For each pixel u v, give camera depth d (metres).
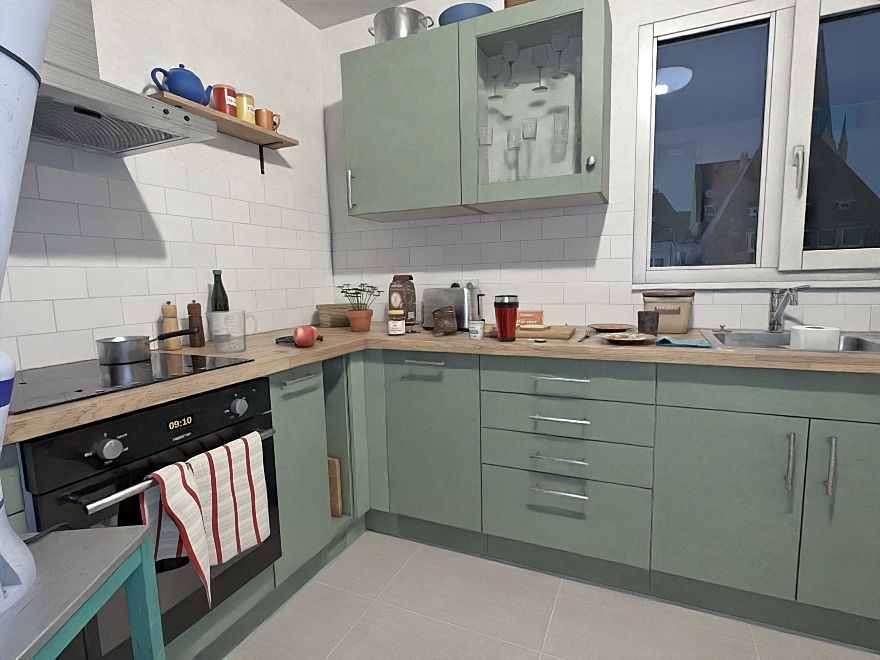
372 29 2.138
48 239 1.390
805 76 1.659
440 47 1.883
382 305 2.531
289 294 2.327
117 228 1.569
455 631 1.499
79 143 1.398
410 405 1.862
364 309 2.180
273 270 2.224
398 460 1.920
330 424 1.901
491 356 1.691
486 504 1.775
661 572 1.598
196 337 1.735
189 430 1.155
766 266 1.795
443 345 1.724
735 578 1.444
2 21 0.400
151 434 1.067
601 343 1.580
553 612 1.572
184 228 1.794
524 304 2.201
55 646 0.538
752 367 1.356
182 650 1.201
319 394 1.675
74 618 0.571
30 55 0.428
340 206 2.575
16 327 1.326
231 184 1.988
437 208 2.010
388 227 2.456
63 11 1.196
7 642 0.506
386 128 2.030
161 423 1.087
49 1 0.444
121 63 1.573
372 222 2.502
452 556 1.901
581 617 1.546
